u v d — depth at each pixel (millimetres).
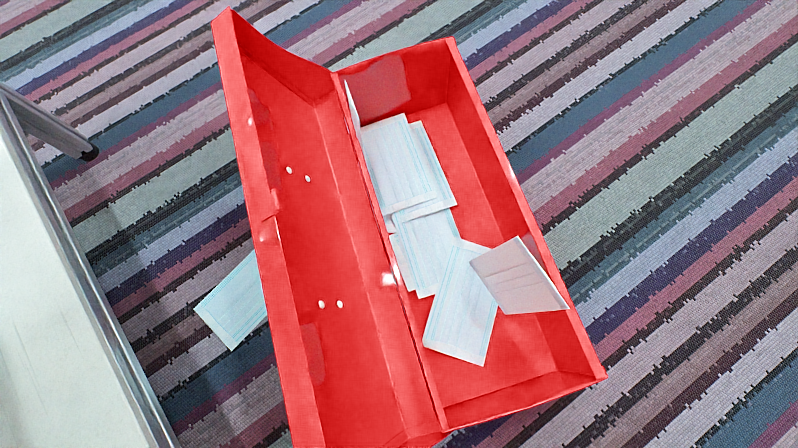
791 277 607
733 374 570
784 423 548
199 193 701
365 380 433
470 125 618
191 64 788
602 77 732
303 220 453
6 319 414
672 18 764
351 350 432
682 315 598
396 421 456
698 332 590
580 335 433
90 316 417
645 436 552
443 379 575
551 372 570
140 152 733
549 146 695
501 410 438
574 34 764
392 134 690
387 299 507
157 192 706
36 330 409
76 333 406
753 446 542
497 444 558
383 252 522
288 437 574
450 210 655
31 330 410
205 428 584
